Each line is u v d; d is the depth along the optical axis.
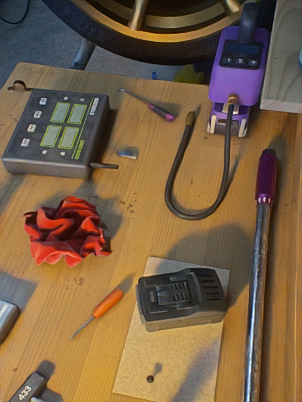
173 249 0.796
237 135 0.956
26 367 0.679
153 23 1.209
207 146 0.948
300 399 0.594
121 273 0.768
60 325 0.715
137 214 0.843
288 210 0.845
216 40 1.177
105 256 0.789
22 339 0.704
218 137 0.964
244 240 0.806
